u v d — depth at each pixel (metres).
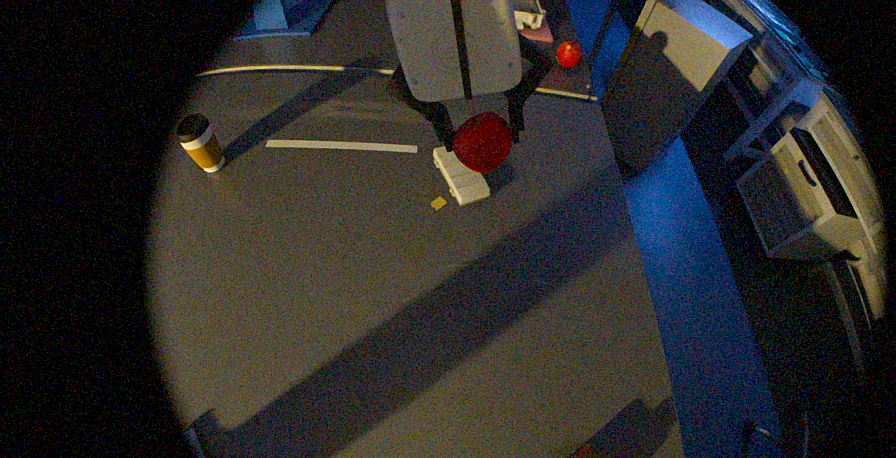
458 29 0.225
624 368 0.526
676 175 2.080
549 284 0.568
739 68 2.951
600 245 0.628
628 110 1.775
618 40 2.813
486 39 0.239
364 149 0.621
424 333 0.489
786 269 1.920
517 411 0.465
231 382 0.401
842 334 1.791
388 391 0.443
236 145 0.569
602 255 0.618
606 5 3.170
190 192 0.507
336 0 0.861
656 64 1.512
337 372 0.440
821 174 1.438
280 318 0.454
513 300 0.541
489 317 0.520
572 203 0.662
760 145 2.522
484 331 0.508
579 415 0.479
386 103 0.689
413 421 0.432
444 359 0.477
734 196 2.060
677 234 1.844
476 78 0.266
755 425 1.357
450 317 0.507
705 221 1.943
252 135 0.587
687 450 1.306
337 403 0.422
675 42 1.386
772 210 1.747
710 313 1.645
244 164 0.554
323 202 0.552
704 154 2.261
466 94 0.278
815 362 1.647
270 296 0.464
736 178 2.221
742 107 2.460
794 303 1.807
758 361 1.573
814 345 1.699
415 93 0.276
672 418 0.503
